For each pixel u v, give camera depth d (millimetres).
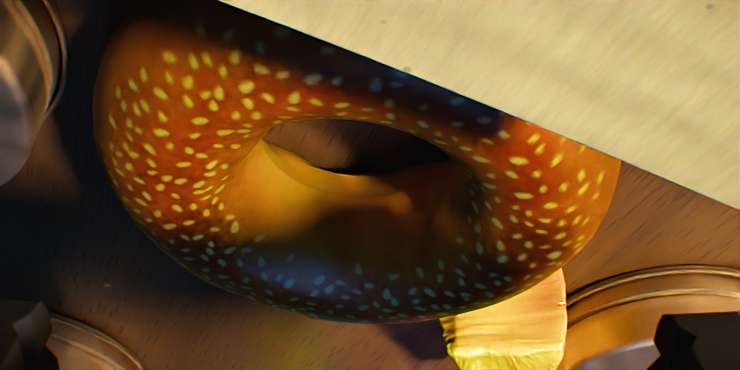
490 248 167
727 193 90
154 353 296
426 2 73
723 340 101
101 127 155
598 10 72
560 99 81
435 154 198
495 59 78
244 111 139
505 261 168
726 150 85
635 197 205
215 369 302
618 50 75
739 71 76
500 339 219
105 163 162
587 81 79
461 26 75
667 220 211
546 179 145
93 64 182
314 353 284
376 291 186
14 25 156
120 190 165
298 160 193
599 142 86
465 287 178
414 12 74
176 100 140
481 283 175
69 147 206
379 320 193
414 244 180
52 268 254
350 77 131
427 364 284
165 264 246
